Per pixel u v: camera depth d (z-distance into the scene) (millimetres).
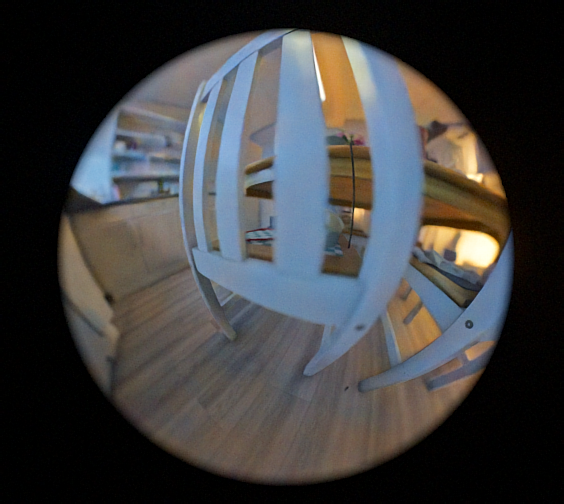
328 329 259
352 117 531
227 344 346
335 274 136
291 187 81
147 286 496
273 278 122
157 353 143
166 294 515
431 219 297
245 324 479
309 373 216
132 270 331
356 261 158
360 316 85
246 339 394
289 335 436
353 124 617
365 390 117
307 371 210
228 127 66
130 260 312
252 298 153
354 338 98
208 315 479
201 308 513
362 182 330
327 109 457
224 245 141
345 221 773
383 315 271
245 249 140
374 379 119
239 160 86
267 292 134
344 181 383
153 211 455
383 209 59
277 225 99
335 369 247
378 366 193
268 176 323
